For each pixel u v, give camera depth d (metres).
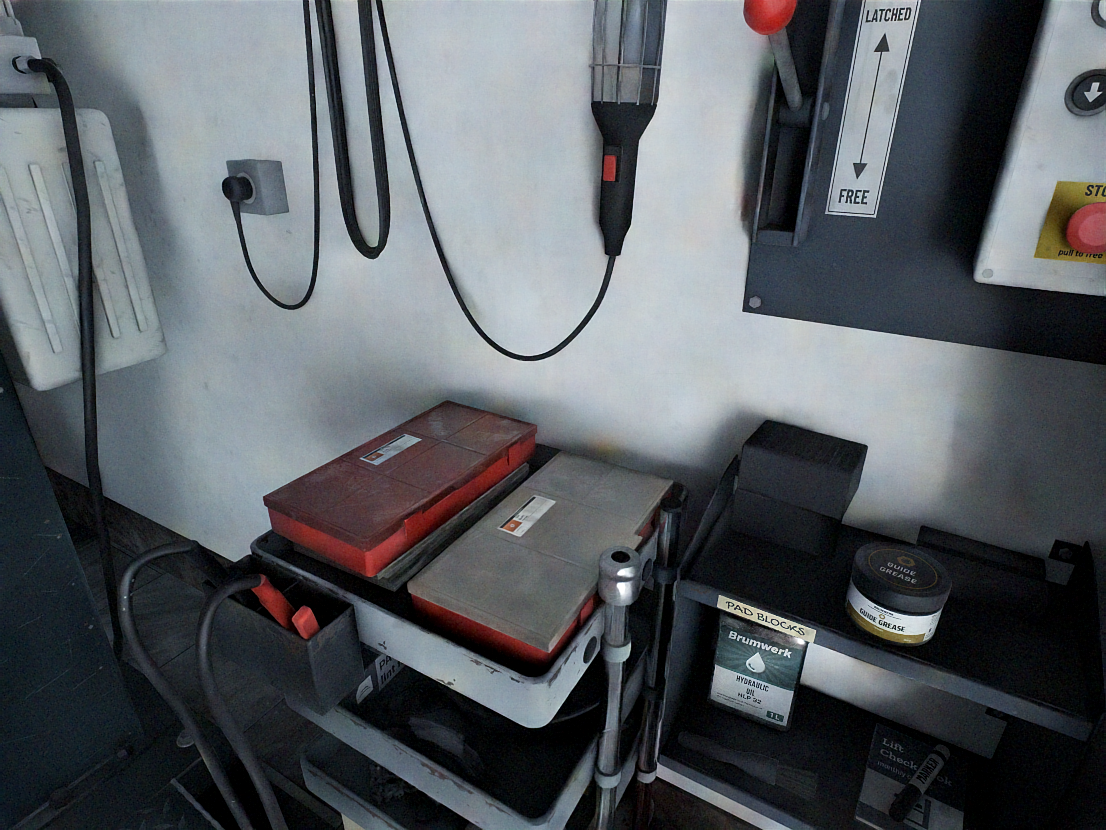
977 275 0.572
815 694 0.910
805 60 0.649
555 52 0.780
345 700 0.830
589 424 0.956
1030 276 0.552
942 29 0.587
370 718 0.837
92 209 1.025
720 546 0.761
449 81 0.868
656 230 0.797
